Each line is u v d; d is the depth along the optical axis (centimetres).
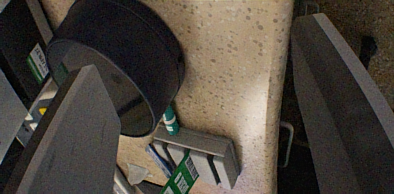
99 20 25.6
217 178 41.9
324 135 5.5
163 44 27.8
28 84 33.9
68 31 25.5
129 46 25.7
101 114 8.2
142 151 52.1
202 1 24.6
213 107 34.6
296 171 93.8
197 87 33.2
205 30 26.8
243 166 41.7
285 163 61.6
